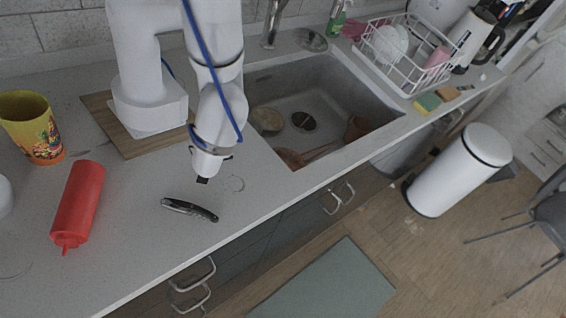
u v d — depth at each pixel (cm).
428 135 153.1
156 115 70.6
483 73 144.2
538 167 278.9
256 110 116.9
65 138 67.6
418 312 175.8
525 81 253.8
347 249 181.5
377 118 122.8
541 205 184.0
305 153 115.0
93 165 61.0
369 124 121.5
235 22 42.2
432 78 131.9
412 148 151.3
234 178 76.1
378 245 190.6
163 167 71.5
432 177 195.5
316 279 166.0
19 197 58.9
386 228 199.3
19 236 55.7
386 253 189.4
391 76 122.2
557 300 215.1
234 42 43.4
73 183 57.8
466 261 206.7
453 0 144.1
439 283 190.6
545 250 237.9
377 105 120.3
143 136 72.3
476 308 190.0
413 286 183.6
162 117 72.1
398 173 187.7
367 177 132.1
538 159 276.1
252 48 104.2
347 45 124.5
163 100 70.3
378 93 117.8
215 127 50.9
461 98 132.1
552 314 207.1
